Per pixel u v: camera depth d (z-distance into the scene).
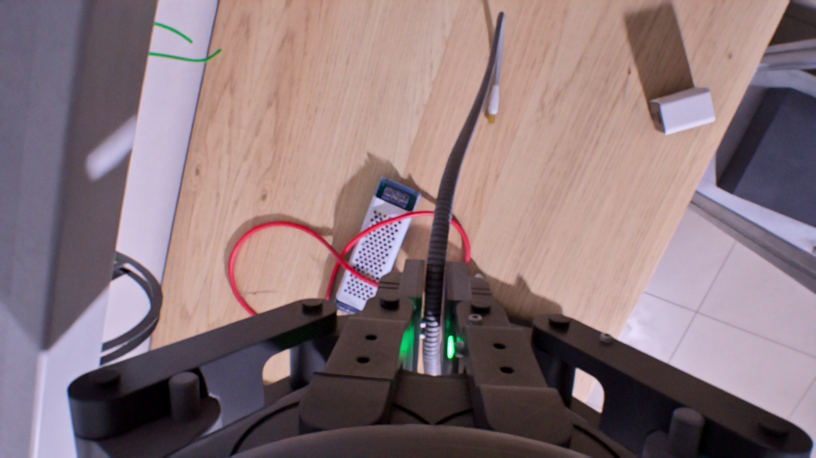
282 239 0.693
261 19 0.623
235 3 0.624
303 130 0.650
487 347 0.100
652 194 0.595
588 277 0.633
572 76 0.578
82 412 0.085
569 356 0.114
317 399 0.076
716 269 1.471
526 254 0.639
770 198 1.168
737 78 0.549
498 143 0.611
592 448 0.081
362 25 0.605
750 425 0.087
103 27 0.084
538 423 0.073
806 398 1.517
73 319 0.104
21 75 0.084
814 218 1.161
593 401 1.641
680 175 0.584
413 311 0.140
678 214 0.595
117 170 0.101
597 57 0.569
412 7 0.590
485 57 0.590
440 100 0.611
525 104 0.595
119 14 0.086
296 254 0.695
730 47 0.542
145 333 0.377
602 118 0.584
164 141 0.632
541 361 0.121
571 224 0.620
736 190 1.177
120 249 0.625
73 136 0.087
